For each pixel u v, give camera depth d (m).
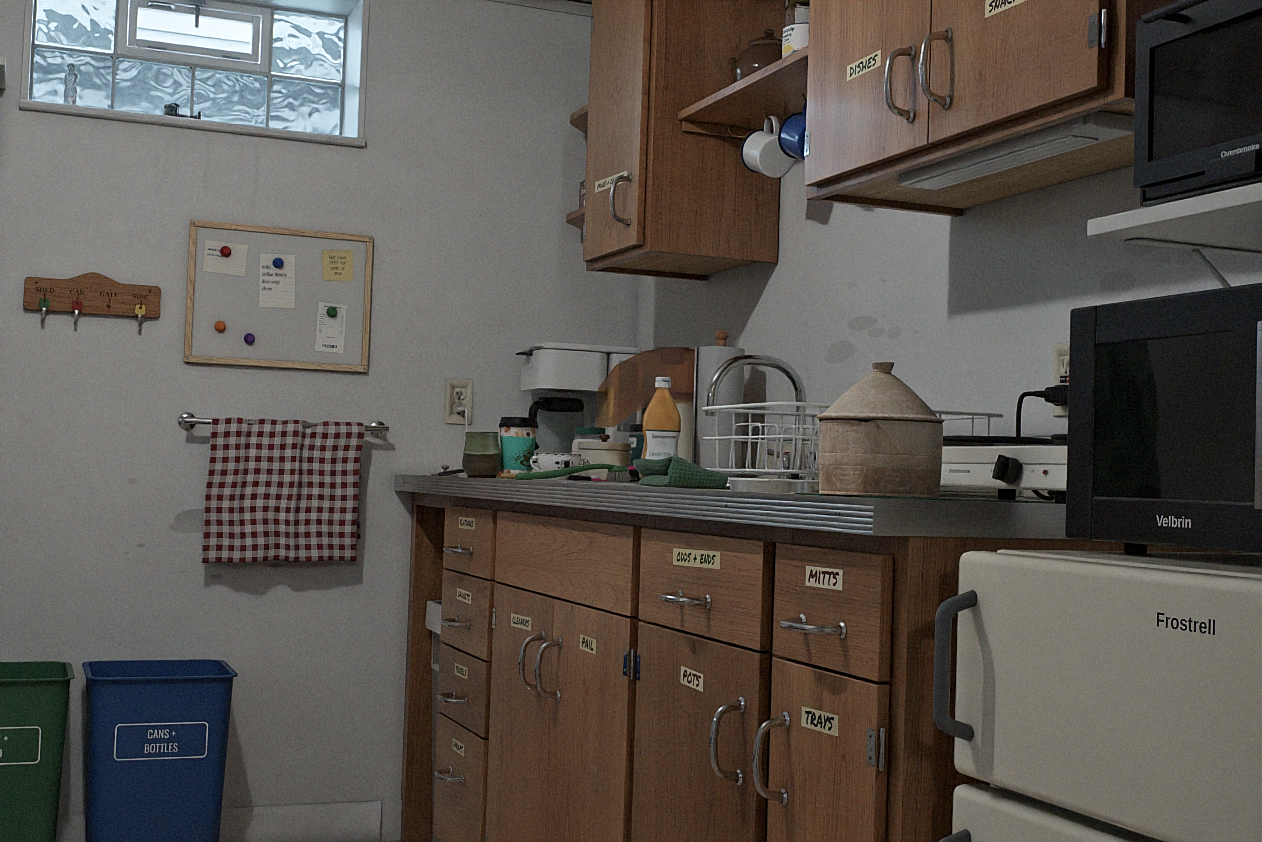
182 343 3.593
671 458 2.279
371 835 3.722
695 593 2.154
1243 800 1.236
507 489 2.903
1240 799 1.239
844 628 1.760
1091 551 1.675
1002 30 2.012
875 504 1.664
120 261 3.544
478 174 3.879
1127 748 1.367
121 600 3.527
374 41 3.785
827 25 2.460
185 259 3.600
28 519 3.455
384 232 3.783
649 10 3.214
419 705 3.740
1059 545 1.758
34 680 3.141
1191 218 1.609
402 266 3.798
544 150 3.948
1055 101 1.907
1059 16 1.901
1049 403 2.399
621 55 3.321
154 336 3.569
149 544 3.554
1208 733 1.276
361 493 3.745
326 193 3.730
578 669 2.580
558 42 3.970
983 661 1.576
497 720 2.990
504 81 3.911
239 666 3.624
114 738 3.211
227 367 3.631
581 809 2.535
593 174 3.451
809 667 1.839
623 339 4.018
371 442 3.758
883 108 2.286
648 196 3.188
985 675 1.571
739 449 3.233
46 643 3.463
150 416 3.561
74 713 3.482
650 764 2.274
